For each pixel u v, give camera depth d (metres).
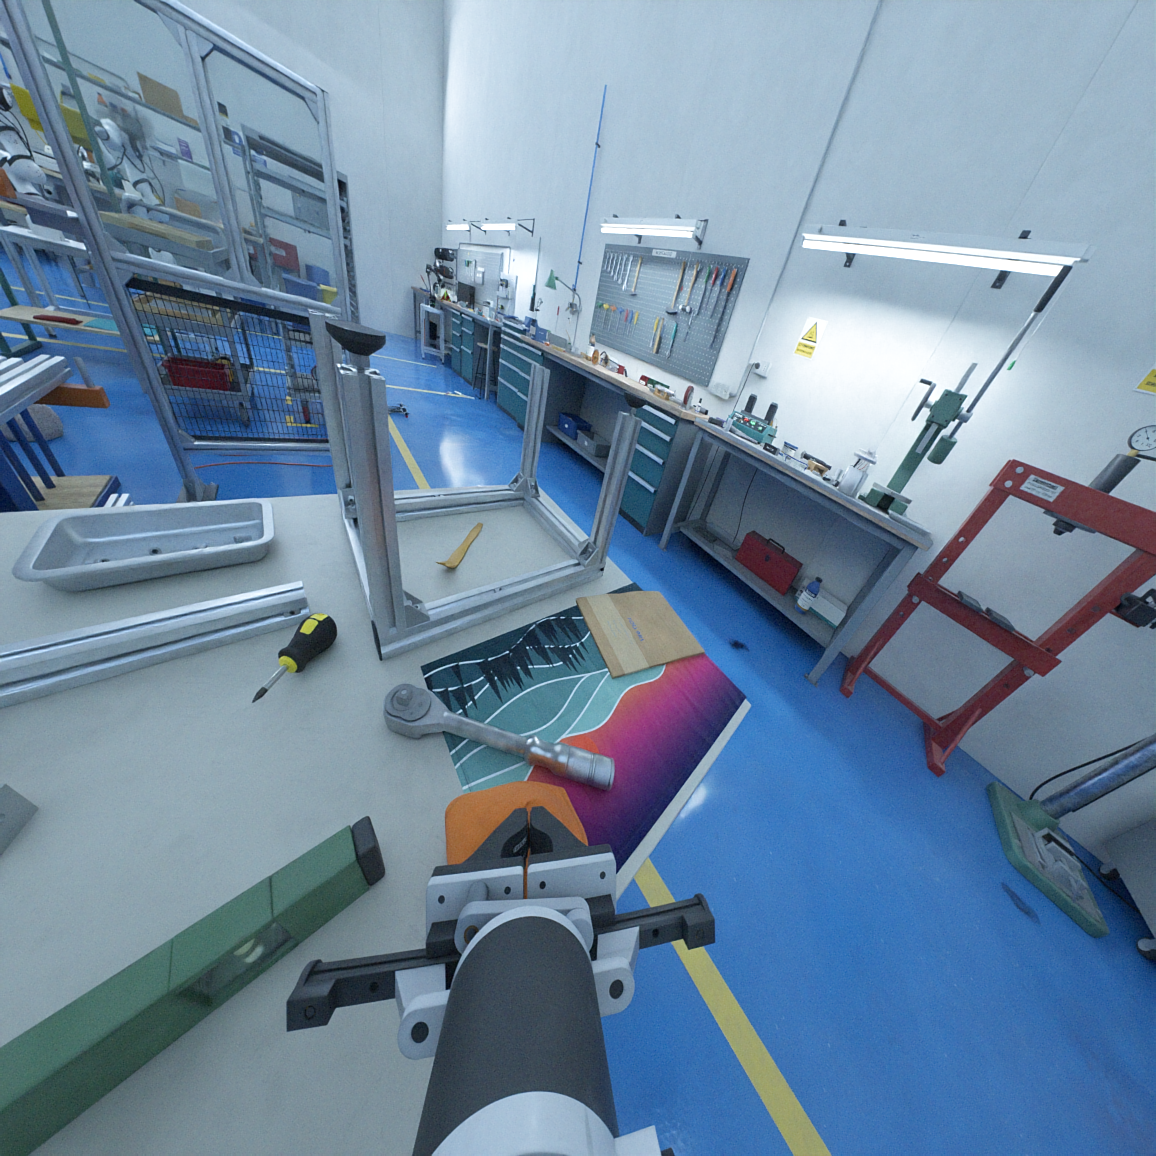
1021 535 1.568
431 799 0.268
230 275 1.231
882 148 1.720
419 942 0.204
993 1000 0.916
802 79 1.930
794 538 2.454
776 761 1.384
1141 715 1.356
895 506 1.562
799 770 1.383
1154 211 1.156
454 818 0.246
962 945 1.015
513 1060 0.067
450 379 5.103
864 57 1.704
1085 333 1.327
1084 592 1.437
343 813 0.241
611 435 3.815
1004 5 1.332
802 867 1.069
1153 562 1.139
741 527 2.775
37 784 0.195
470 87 4.981
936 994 0.890
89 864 0.180
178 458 1.360
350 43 4.818
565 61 3.389
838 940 0.931
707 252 2.593
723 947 0.846
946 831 1.361
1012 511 1.580
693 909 0.132
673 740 0.387
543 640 0.445
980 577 1.707
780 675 1.869
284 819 0.227
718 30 2.233
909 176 1.661
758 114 2.145
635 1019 0.701
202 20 0.948
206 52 0.978
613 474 0.504
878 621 2.112
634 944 0.119
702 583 2.437
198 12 3.895
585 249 3.637
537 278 4.420
